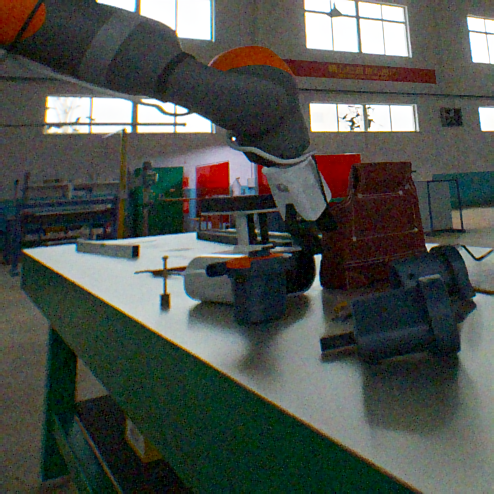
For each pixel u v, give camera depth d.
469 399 0.561
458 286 1.013
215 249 2.200
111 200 8.525
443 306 0.684
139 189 12.622
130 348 1.057
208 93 0.775
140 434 1.508
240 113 0.785
